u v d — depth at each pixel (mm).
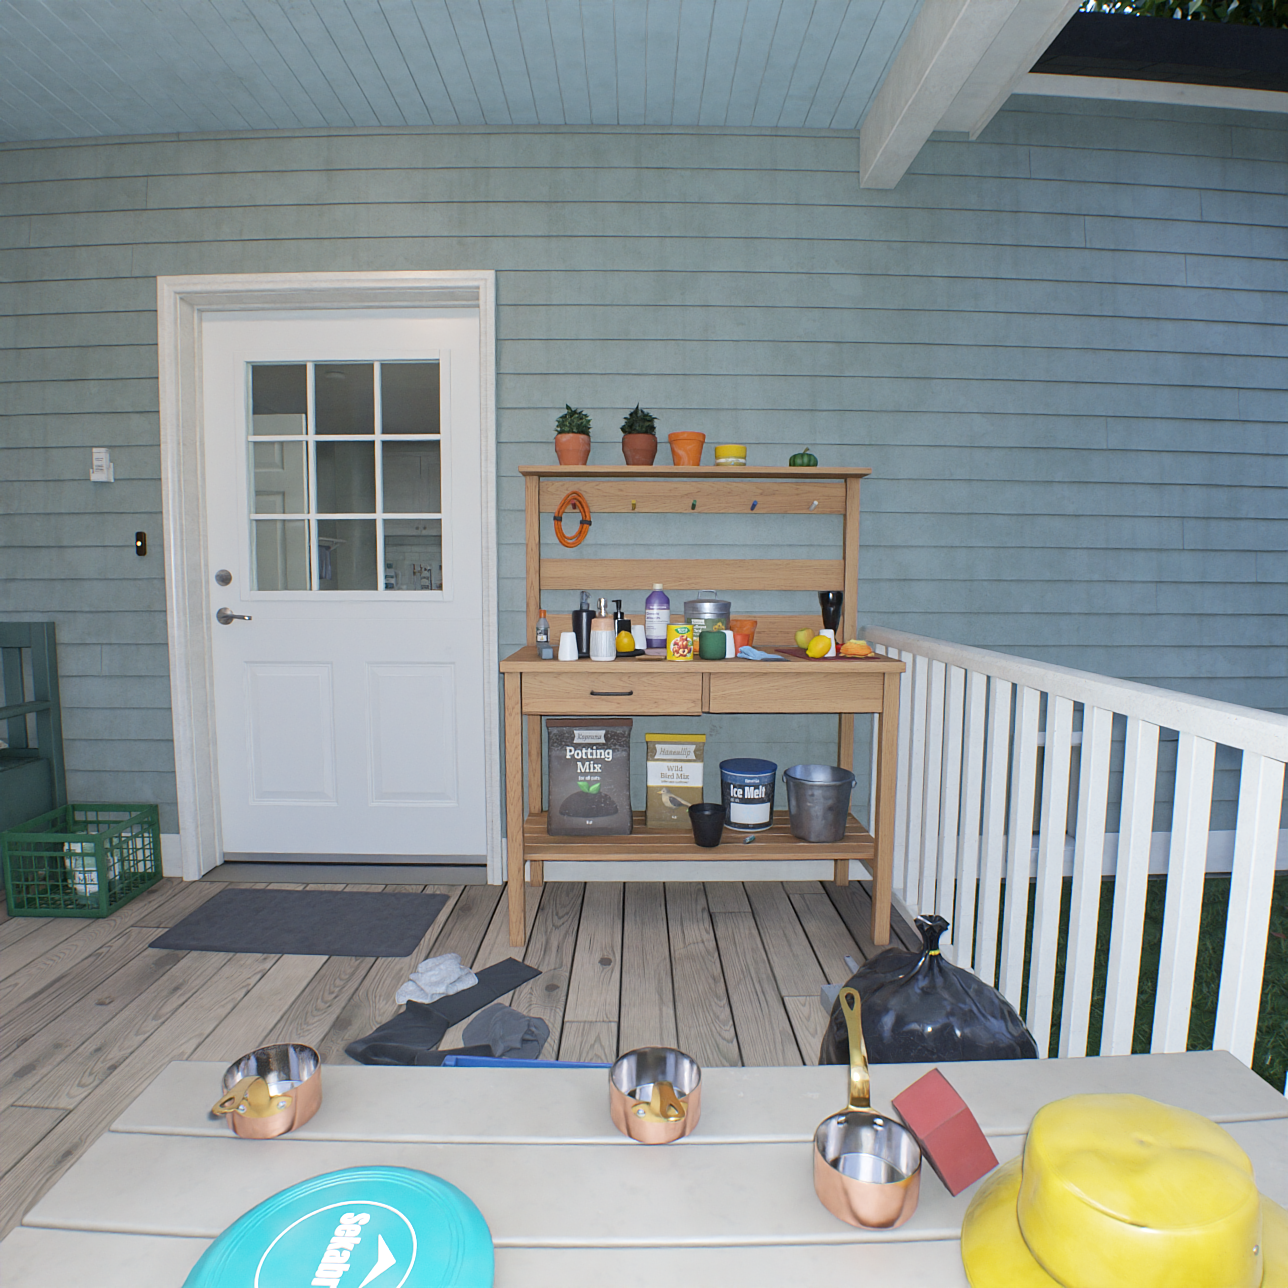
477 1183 655
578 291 2566
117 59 2103
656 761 2497
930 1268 567
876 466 2628
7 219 2522
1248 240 2574
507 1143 711
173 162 2509
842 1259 577
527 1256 581
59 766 2637
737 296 2572
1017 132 2533
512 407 2594
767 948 2244
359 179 2527
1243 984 963
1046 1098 761
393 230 2538
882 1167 672
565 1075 807
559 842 2370
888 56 2143
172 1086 770
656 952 2219
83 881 2373
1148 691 1158
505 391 2593
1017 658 1600
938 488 2641
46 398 2574
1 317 2552
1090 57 2256
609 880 2738
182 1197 626
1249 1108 731
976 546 2653
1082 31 2219
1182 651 2702
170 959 2126
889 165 2386
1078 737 2701
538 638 2537
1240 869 969
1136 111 2528
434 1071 810
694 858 2274
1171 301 2590
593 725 2470
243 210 2532
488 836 2693
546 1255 582
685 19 2007
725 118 2482
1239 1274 466
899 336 2589
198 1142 692
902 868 2349
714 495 2591
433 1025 1821
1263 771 938
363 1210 589
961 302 2581
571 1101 766
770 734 2704
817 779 2534
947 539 2651
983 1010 1302
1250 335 2604
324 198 2525
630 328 2578
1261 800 942
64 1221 593
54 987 1952
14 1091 1536
